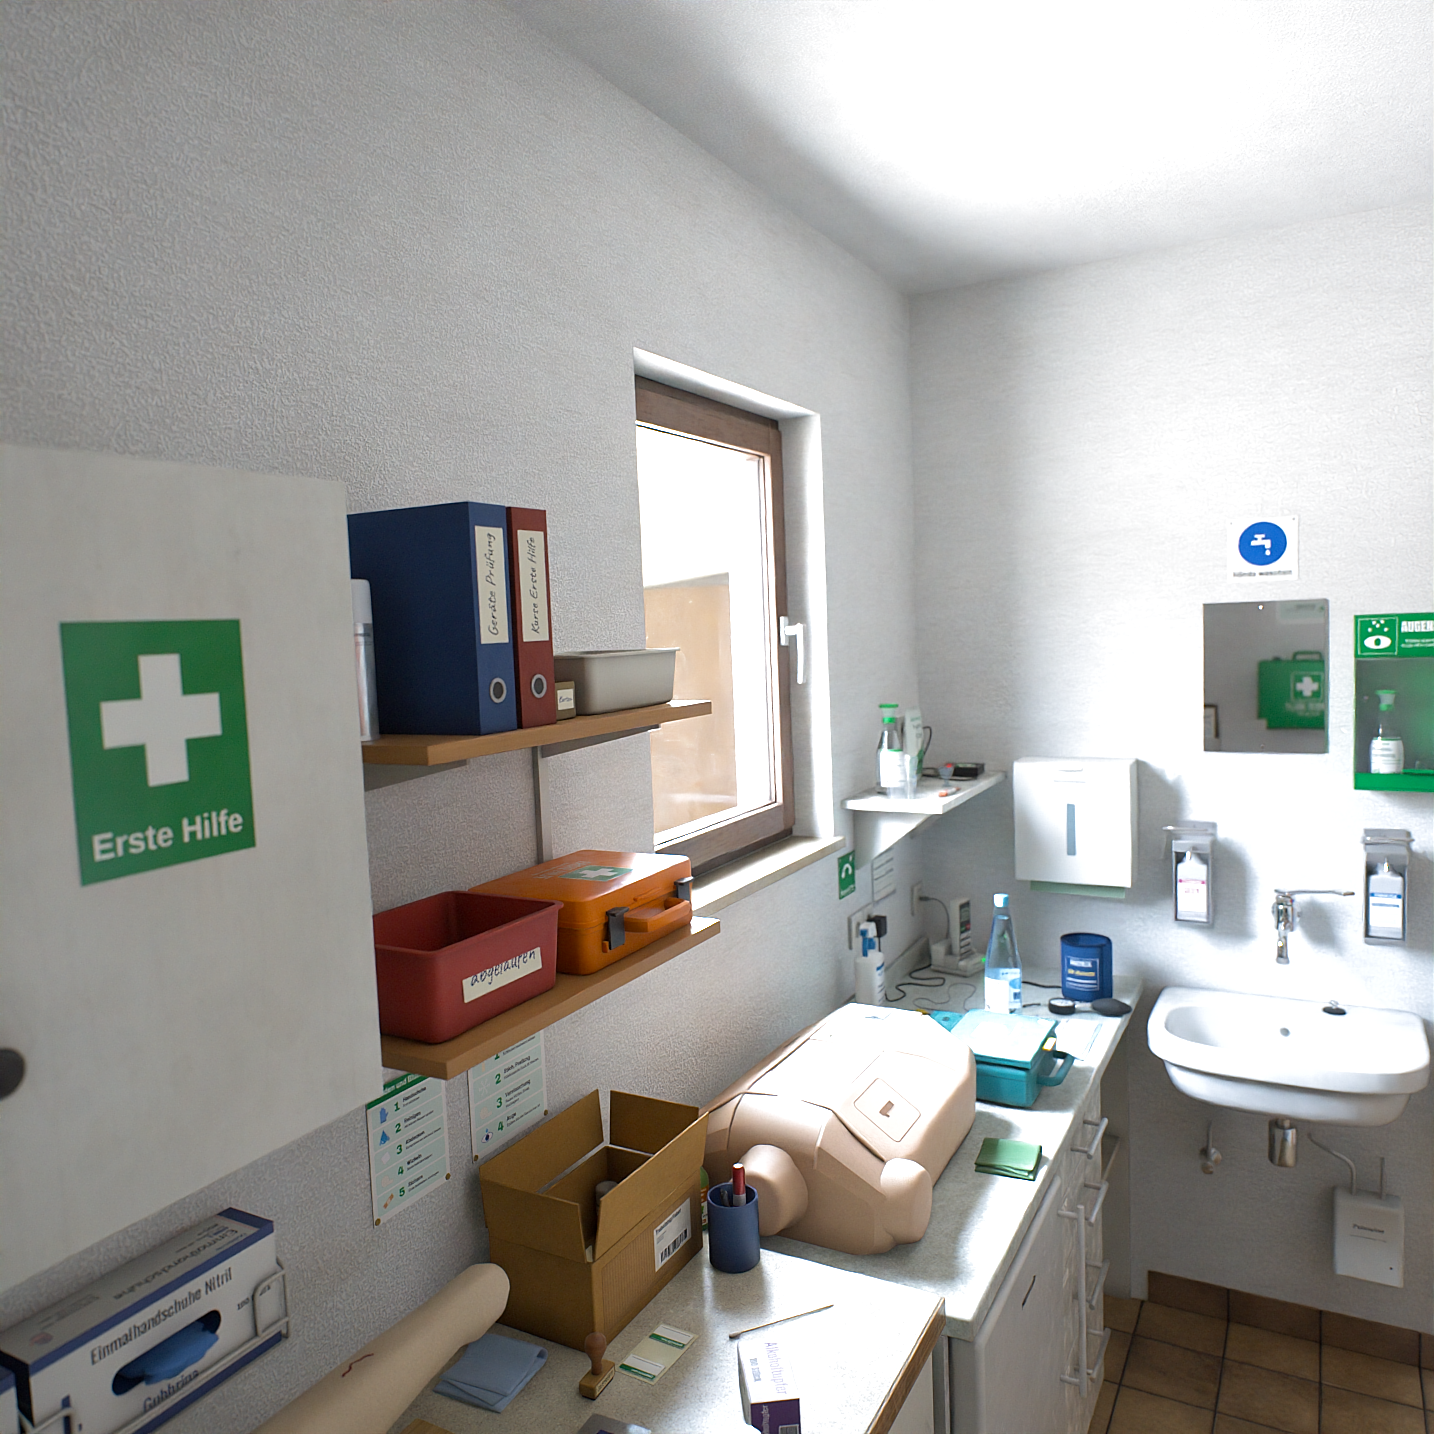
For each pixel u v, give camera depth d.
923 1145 1.749
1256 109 1.944
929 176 2.183
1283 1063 2.309
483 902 1.355
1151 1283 2.893
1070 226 2.499
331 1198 1.272
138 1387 0.989
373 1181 1.324
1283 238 2.557
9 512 0.759
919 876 3.085
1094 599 2.824
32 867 0.773
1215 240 2.624
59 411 0.998
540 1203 1.383
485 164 1.499
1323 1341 2.707
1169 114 1.950
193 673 0.882
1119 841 2.714
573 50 1.656
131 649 0.836
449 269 1.438
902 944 2.964
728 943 2.108
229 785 0.911
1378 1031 2.479
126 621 0.833
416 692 1.189
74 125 1.009
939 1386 1.517
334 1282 1.276
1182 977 2.799
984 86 1.820
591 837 1.717
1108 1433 2.445
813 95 1.827
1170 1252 2.871
